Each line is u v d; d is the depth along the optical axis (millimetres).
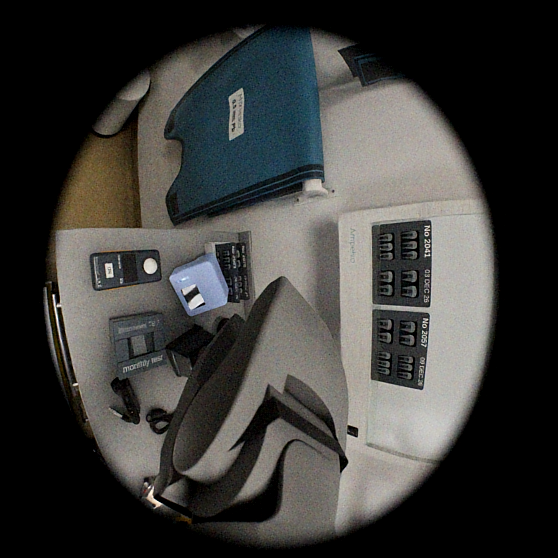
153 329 370
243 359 92
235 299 487
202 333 464
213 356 142
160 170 881
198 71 655
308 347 118
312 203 471
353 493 494
